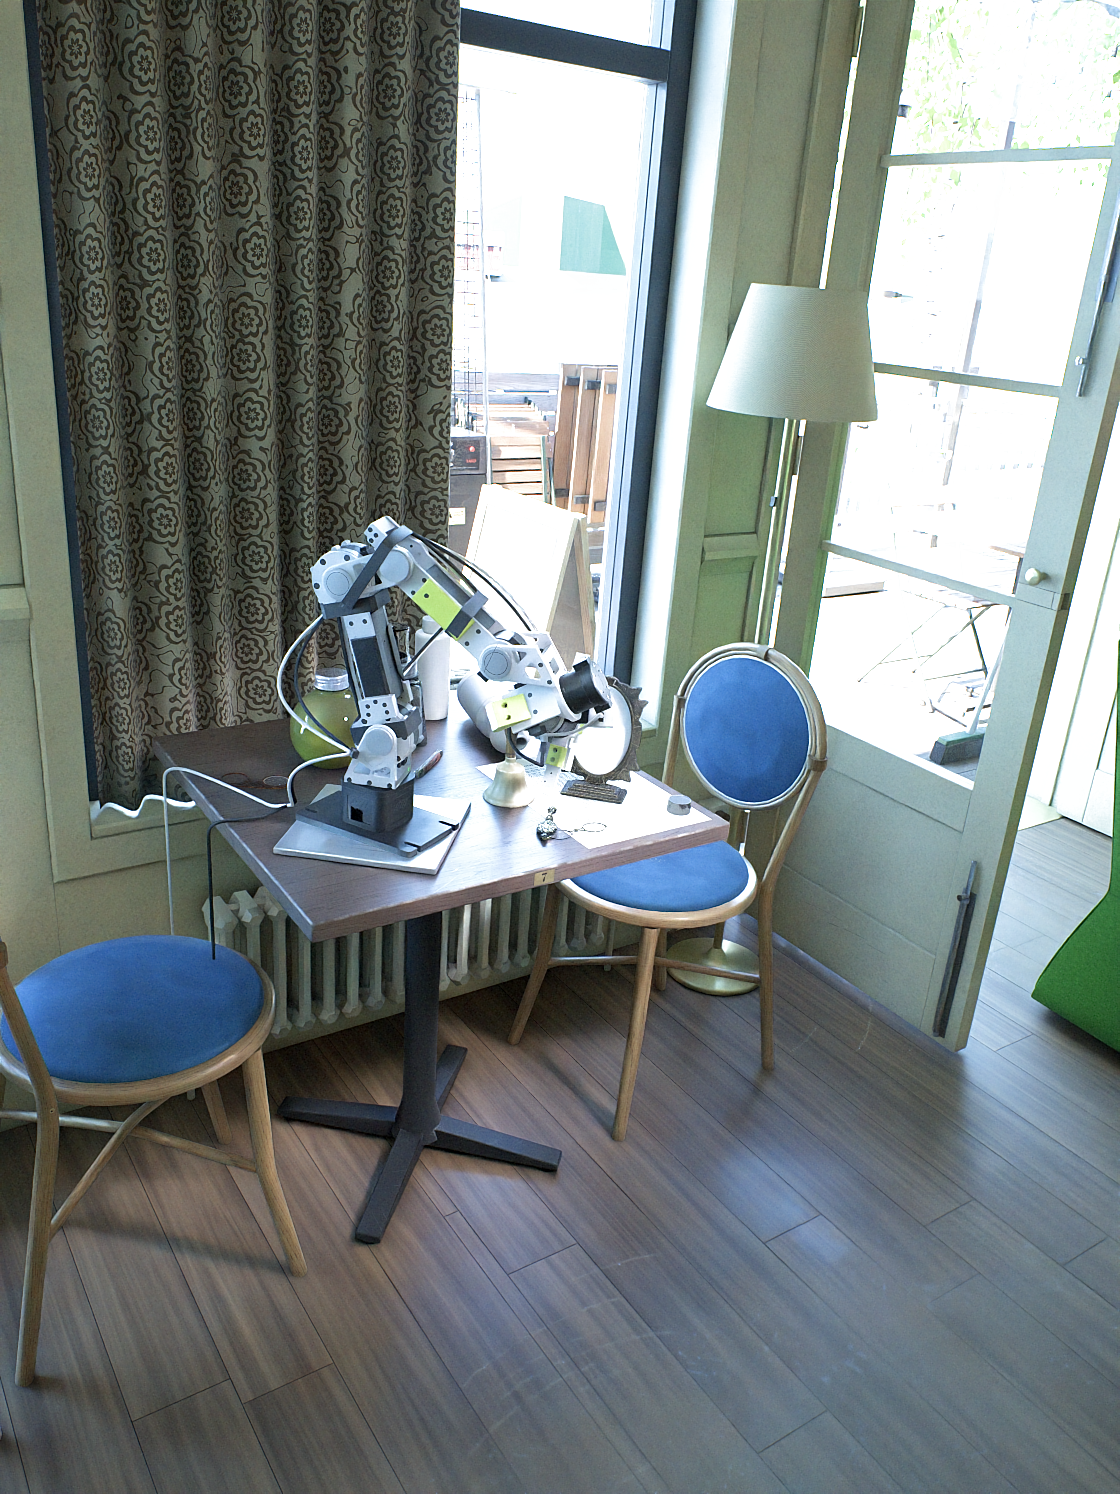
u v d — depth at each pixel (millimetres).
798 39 2316
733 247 2379
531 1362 1787
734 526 2657
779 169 2397
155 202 1811
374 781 1686
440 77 2001
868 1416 1742
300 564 2176
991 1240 2087
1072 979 2626
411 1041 2110
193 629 2129
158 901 2193
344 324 2066
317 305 2054
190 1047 1672
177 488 1979
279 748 2021
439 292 2122
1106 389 2070
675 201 2406
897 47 2330
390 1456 1631
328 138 1967
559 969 2802
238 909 2188
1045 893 3343
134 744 2089
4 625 1866
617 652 2737
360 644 1618
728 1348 1836
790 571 2773
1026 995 2840
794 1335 1867
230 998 1778
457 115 2030
